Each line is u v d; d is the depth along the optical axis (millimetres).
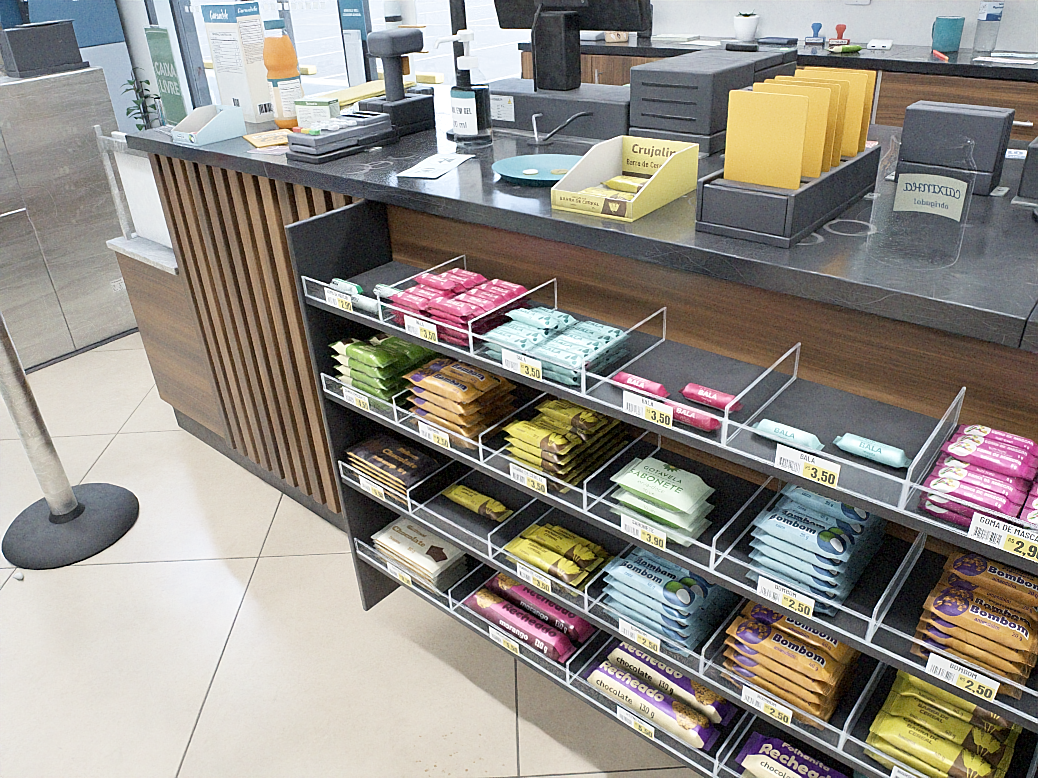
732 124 866
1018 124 2022
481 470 1065
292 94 1574
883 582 828
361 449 1321
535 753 1351
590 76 2877
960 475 663
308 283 1182
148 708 1470
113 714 1461
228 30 1625
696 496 880
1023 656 667
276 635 1621
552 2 1372
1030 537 606
